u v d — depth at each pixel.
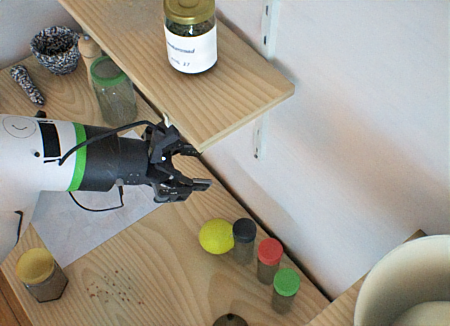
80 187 0.766
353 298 0.603
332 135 0.709
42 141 0.713
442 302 0.532
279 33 0.685
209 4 0.629
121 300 0.984
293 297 0.985
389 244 0.736
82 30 1.463
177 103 0.672
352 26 0.565
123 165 0.786
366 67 0.581
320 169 0.784
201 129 0.647
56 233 1.066
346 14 0.563
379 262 0.517
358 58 0.584
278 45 0.702
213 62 0.692
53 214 1.091
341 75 0.625
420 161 0.590
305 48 0.656
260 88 0.686
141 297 0.987
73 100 1.274
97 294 0.992
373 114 0.614
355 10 0.549
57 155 0.721
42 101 1.253
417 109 0.551
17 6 1.289
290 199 0.926
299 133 0.779
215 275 1.011
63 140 0.729
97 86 1.270
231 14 0.759
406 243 0.527
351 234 0.811
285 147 0.839
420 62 0.513
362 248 0.806
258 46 0.744
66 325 0.958
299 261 1.045
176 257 1.034
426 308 0.522
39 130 0.718
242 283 1.002
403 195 0.649
